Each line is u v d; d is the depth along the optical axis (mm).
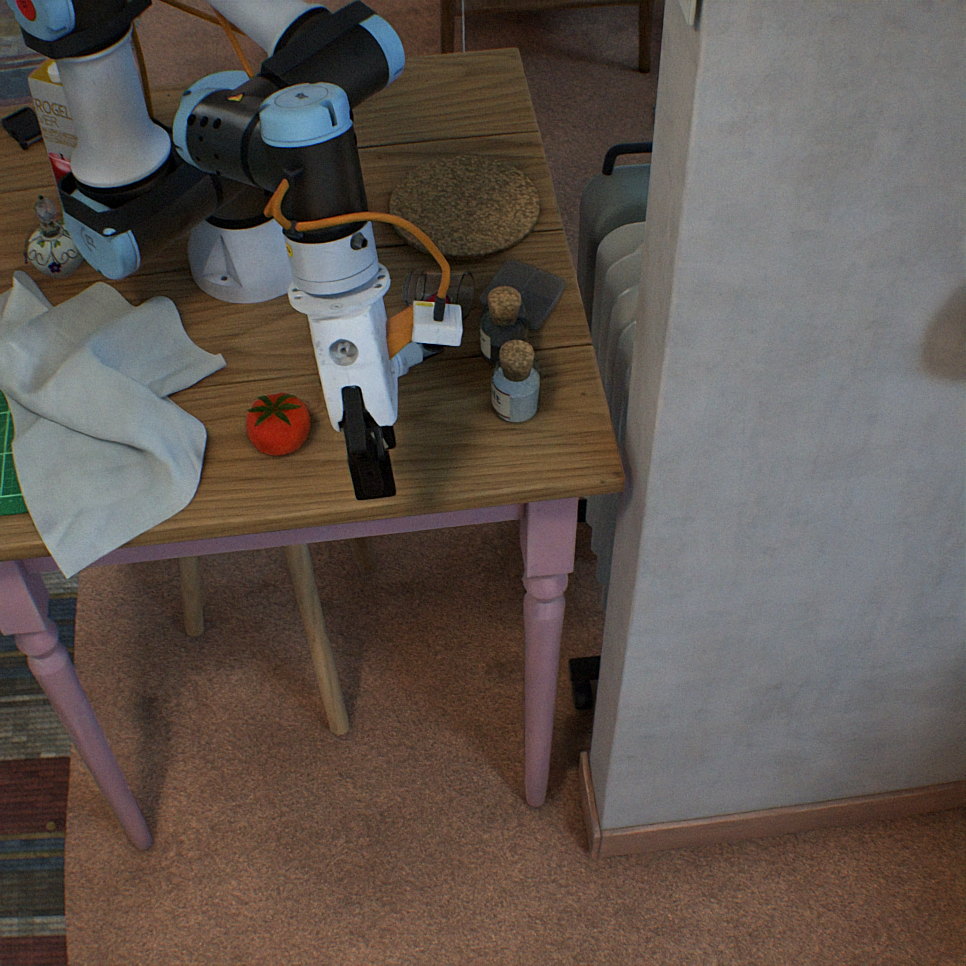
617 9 2995
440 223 1455
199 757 1937
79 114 1147
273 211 961
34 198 1501
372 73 1067
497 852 1854
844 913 1793
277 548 2149
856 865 1834
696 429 1176
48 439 1287
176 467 1248
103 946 1766
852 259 1037
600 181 1707
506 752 1943
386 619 2073
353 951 1769
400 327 1059
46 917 1784
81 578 2116
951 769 1796
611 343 1676
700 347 1097
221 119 1001
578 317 1384
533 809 1891
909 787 1822
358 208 990
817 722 1630
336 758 1938
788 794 1784
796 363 1124
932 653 1534
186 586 1934
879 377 1149
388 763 1934
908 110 928
